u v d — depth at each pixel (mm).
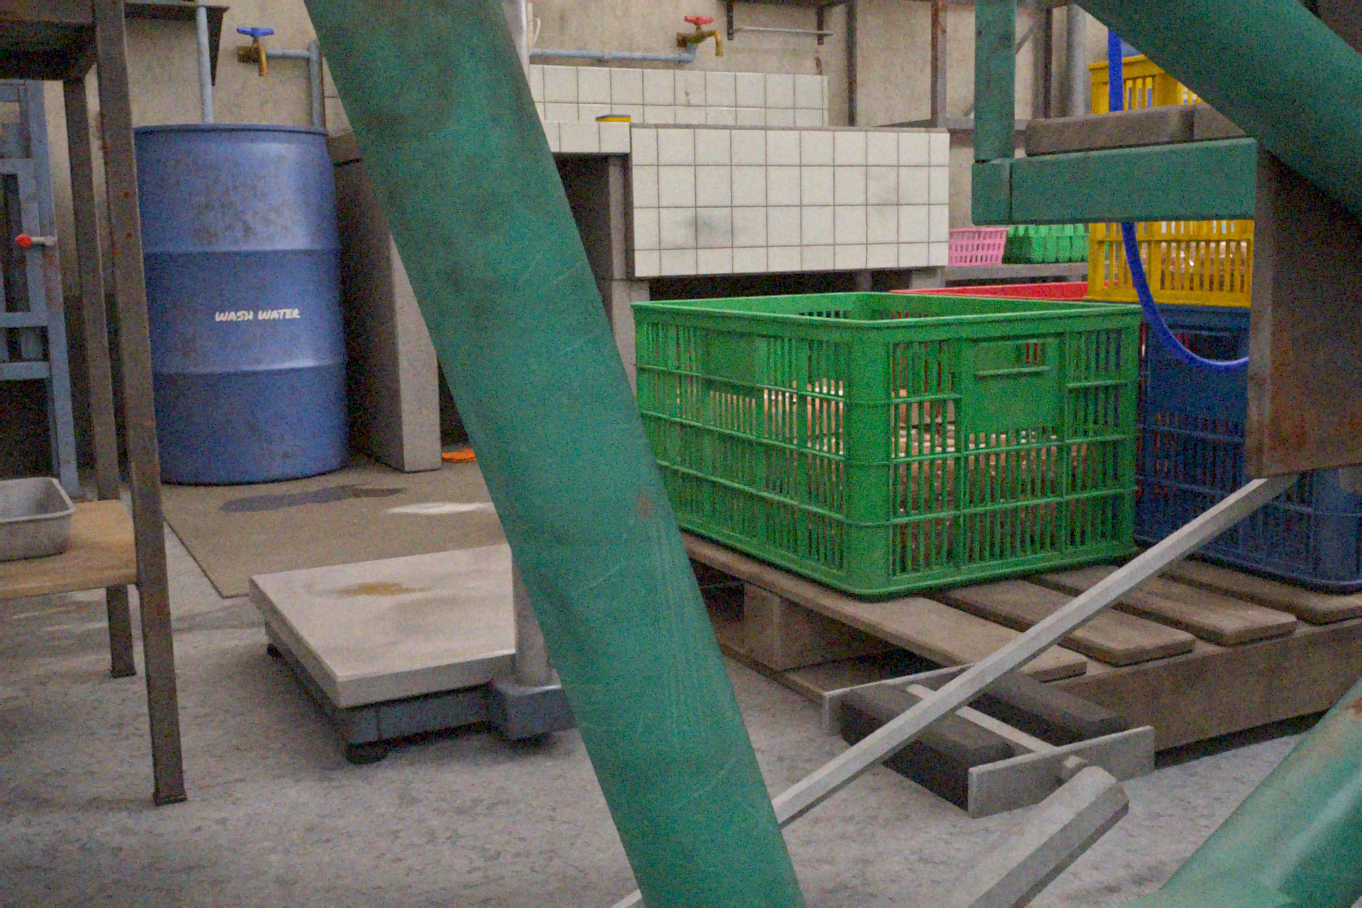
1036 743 483
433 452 3229
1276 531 1789
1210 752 1431
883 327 1497
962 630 1427
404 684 1439
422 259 237
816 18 4187
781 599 1649
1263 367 360
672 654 258
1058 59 4621
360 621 1612
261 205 3028
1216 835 367
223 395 3054
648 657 257
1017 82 4556
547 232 238
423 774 1416
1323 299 367
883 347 1502
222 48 3440
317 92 3520
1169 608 1492
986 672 359
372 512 2759
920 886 1152
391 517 2705
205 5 3210
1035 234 4205
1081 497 1653
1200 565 1676
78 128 1658
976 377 1572
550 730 1454
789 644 1662
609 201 3347
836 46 4231
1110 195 766
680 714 261
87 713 1623
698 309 1811
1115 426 1807
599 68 3882
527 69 1373
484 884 1172
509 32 237
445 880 1181
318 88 3523
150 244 3041
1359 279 372
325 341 3181
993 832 1252
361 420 3505
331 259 3199
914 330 1516
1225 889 295
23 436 3343
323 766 1443
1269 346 360
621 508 250
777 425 1681
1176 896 293
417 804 1341
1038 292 2354
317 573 1850
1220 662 1408
